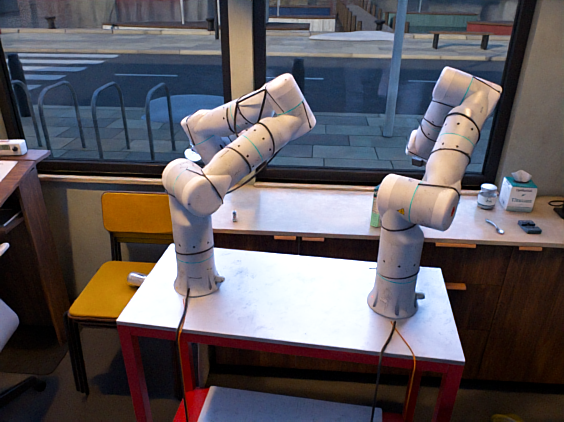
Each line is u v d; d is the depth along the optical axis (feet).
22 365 7.763
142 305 4.683
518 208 6.740
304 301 4.763
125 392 7.315
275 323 4.456
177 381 6.873
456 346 4.190
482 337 6.841
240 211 6.709
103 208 7.238
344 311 4.624
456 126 4.168
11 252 7.935
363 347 4.173
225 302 4.738
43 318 8.573
